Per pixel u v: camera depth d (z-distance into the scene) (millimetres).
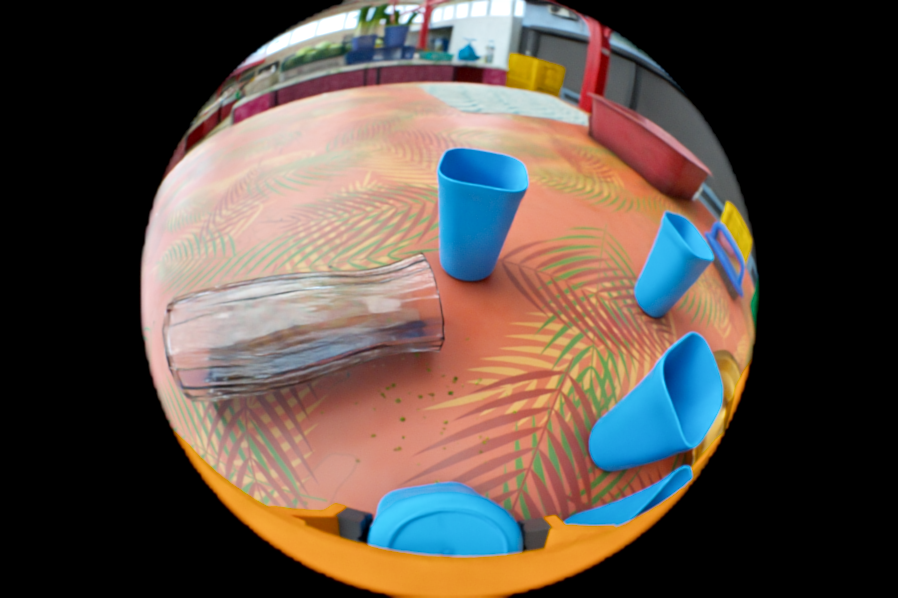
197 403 150
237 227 292
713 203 2831
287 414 170
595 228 346
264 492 124
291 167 393
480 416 188
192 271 240
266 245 274
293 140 478
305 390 185
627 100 3810
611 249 322
